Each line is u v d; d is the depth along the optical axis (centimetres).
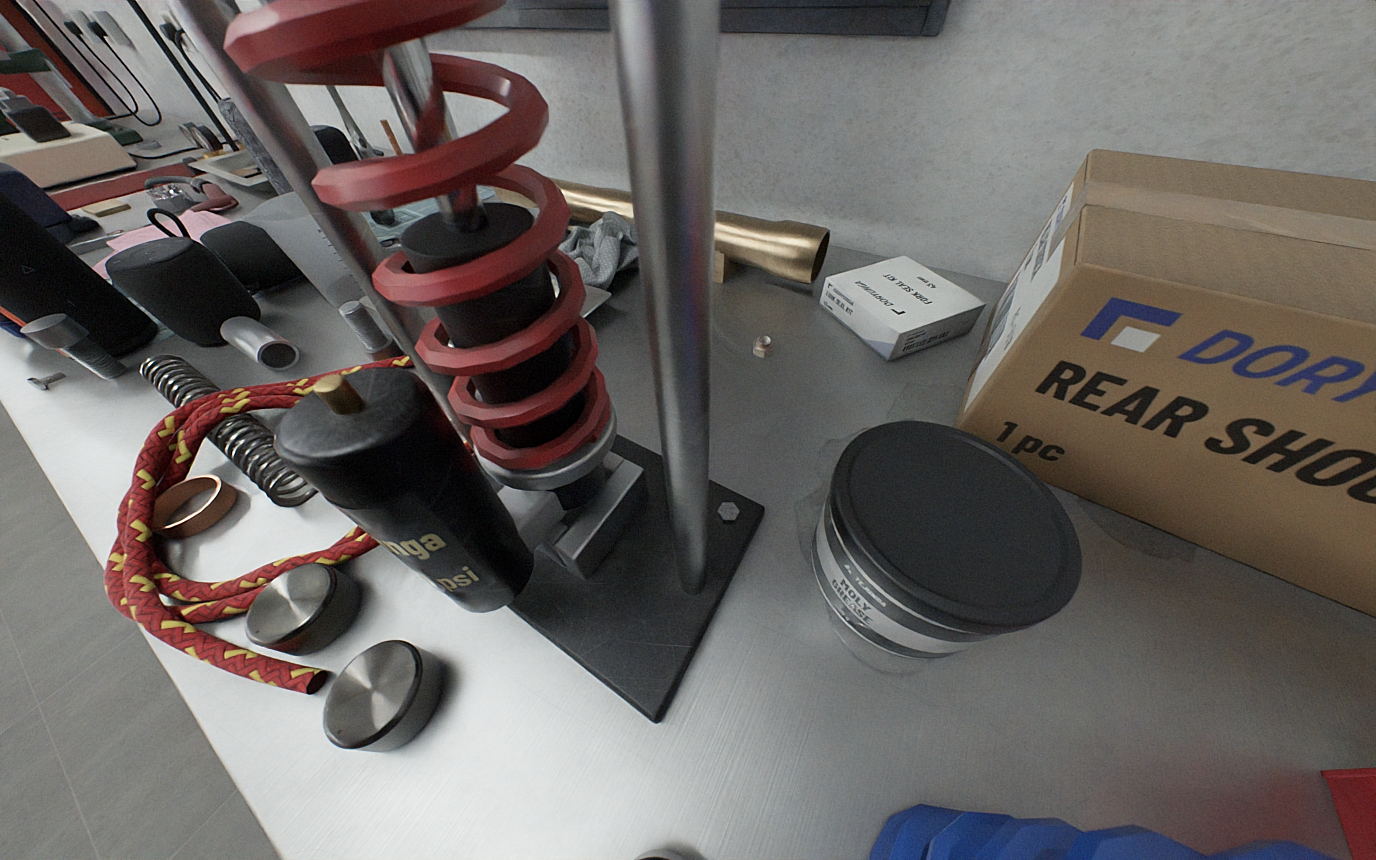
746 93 51.0
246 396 35.4
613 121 62.9
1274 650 22.8
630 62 6.6
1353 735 20.3
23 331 37.5
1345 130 31.4
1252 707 21.1
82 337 39.8
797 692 22.3
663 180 7.7
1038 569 18.2
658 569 25.7
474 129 79.3
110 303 43.1
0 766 91.3
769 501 30.2
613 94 60.1
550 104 66.8
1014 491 20.8
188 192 81.1
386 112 90.0
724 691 22.4
